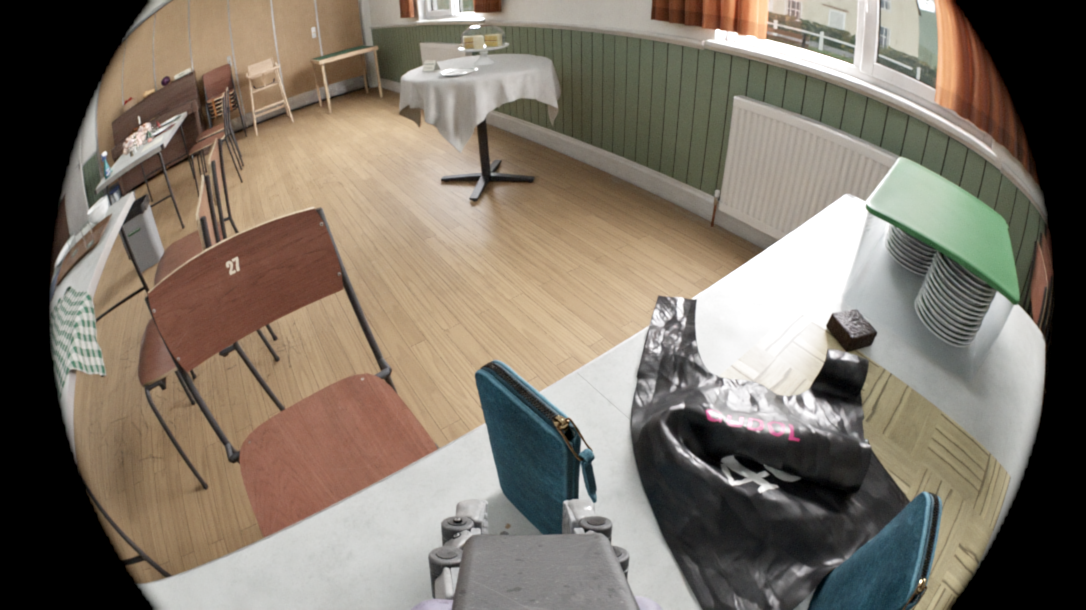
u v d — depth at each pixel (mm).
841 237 804
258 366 1575
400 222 2432
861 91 1383
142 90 3497
